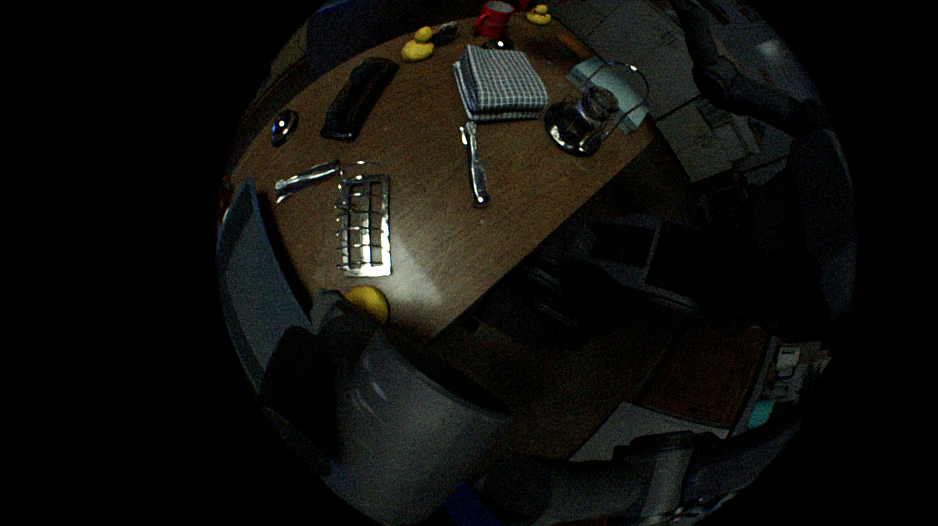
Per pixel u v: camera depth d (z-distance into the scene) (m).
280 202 0.247
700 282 0.366
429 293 0.357
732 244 0.314
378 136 0.348
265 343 0.184
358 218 0.323
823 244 0.104
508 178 0.441
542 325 1.039
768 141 1.412
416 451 0.051
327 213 0.297
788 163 0.183
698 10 0.196
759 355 0.827
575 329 1.078
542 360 1.190
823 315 0.102
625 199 1.595
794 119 0.191
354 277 0.308
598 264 0.467
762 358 0.788
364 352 0.071
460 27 0.449
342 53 0.455
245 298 0.169
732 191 1.781
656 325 1.566
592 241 0.572
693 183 2.052
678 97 1.493
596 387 1.296
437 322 0.355
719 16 0.868
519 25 0.532
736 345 1.030
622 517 0.103
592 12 1.365
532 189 0.458
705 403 0.889
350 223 0.315
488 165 0.429
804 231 0.140
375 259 0.328
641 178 1.711
